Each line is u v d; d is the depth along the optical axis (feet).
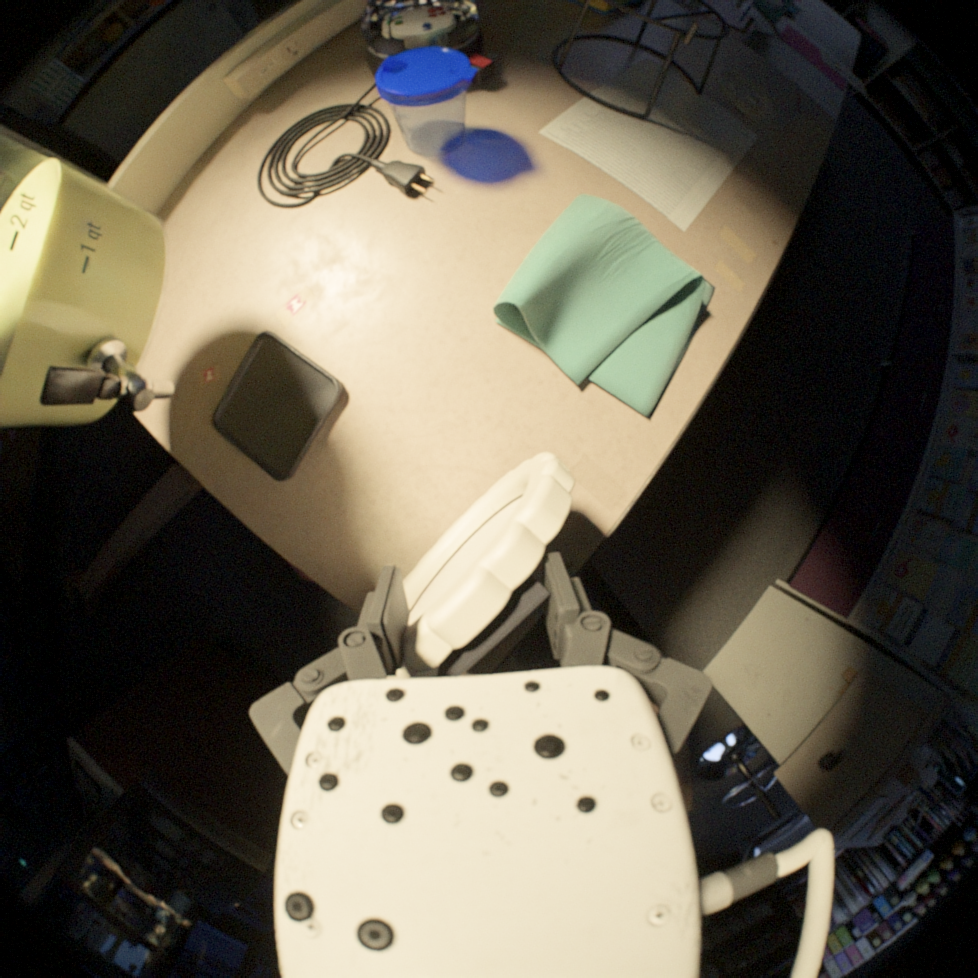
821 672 2.676
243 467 1.014
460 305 0.955
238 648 4.281
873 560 2.752
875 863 3.556
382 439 1.003
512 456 1.007
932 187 2.815
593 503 1.022
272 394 0.977
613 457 1.006
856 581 2.859
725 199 0.887
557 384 0.982
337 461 1.011
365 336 0.967
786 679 3.045
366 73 0.819
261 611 4.217
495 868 0.167
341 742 0.270
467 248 0.933
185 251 0.915
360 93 0.836
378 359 0.975
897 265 3.417
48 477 4.015
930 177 2.645
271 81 0.790
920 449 2.571
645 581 4.128
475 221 0.921
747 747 4.442
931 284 2.651
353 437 1.003
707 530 4.048
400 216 0.918
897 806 1.310
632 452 1.004
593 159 0.881
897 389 3.196
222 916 6.398
